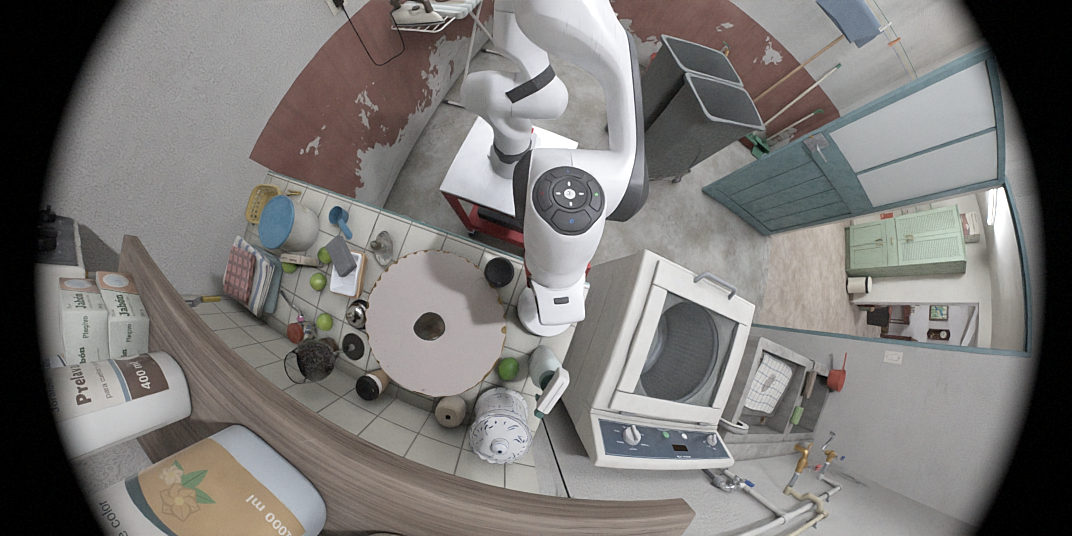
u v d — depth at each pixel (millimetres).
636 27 1363
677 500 128
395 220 583
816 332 1091
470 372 559
